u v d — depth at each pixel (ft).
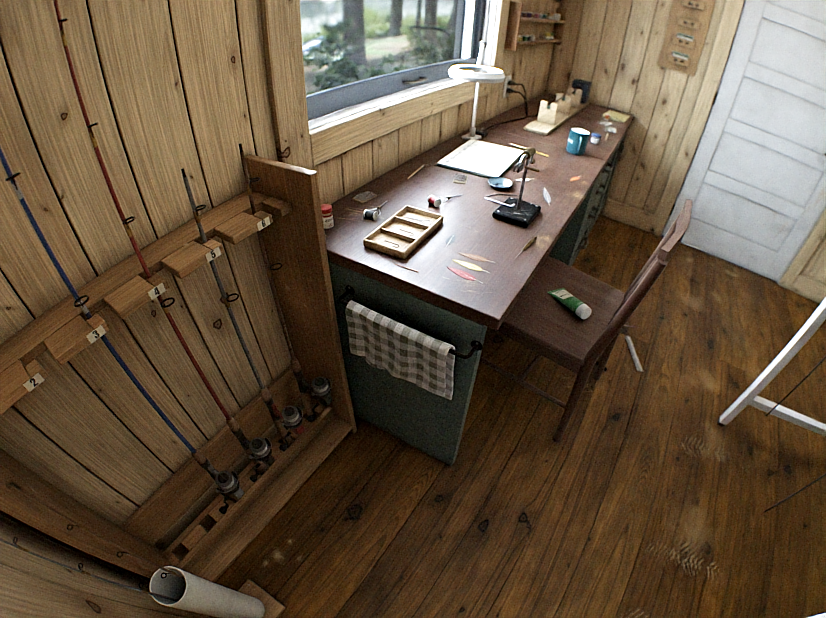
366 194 3.735
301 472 3.940
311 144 3.019
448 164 4.326
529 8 5.437
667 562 3.447
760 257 7.366
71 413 2.025
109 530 2.247
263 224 2.453
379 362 3.308
